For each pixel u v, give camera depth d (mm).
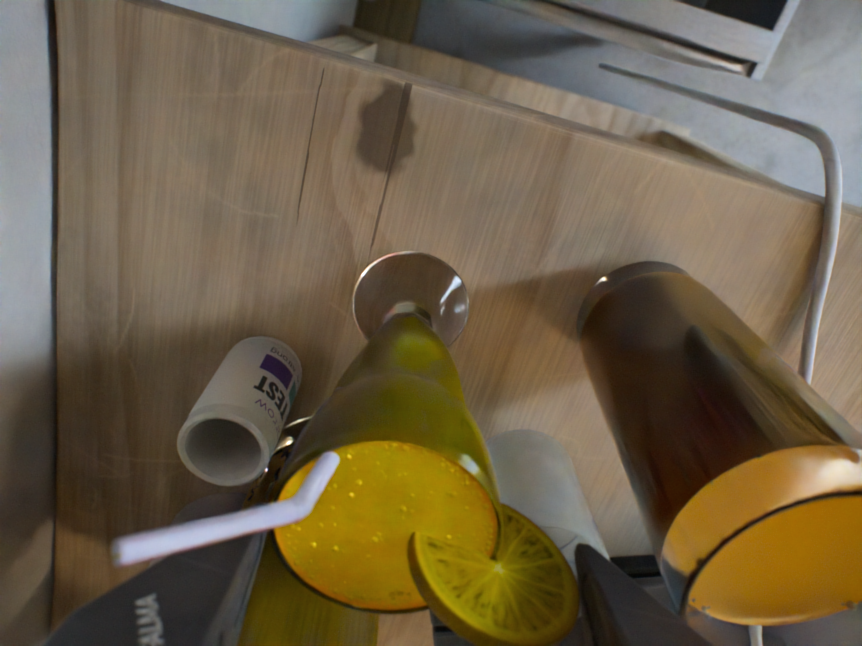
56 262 277
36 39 227
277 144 247
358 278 272
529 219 260
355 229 262
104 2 225
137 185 255
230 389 241
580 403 300
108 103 241
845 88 1066
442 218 260
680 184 254
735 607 172
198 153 249
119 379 295
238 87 238
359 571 162
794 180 1135
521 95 862
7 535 297
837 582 167
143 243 265
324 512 153
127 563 100
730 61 636
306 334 284
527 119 243
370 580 163
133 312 280
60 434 309
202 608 118
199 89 238
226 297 276
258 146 248
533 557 164
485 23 1025
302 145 247
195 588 124
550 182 253
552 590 157
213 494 325
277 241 265
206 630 113
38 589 347
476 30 1029
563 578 162
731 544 162
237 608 136
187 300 277
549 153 248
